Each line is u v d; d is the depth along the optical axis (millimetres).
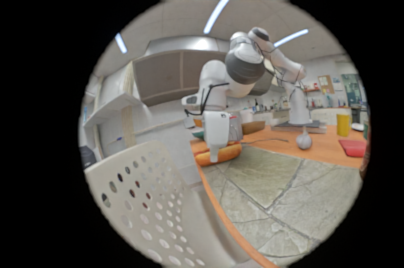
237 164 215
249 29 512
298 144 187
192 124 186
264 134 469
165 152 336
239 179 153
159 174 247
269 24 317
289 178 109
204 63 619
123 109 460
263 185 119
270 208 70
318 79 828
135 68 269
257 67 127
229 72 156
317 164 97
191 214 244
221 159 226
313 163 107
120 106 386
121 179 350
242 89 208
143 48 314
